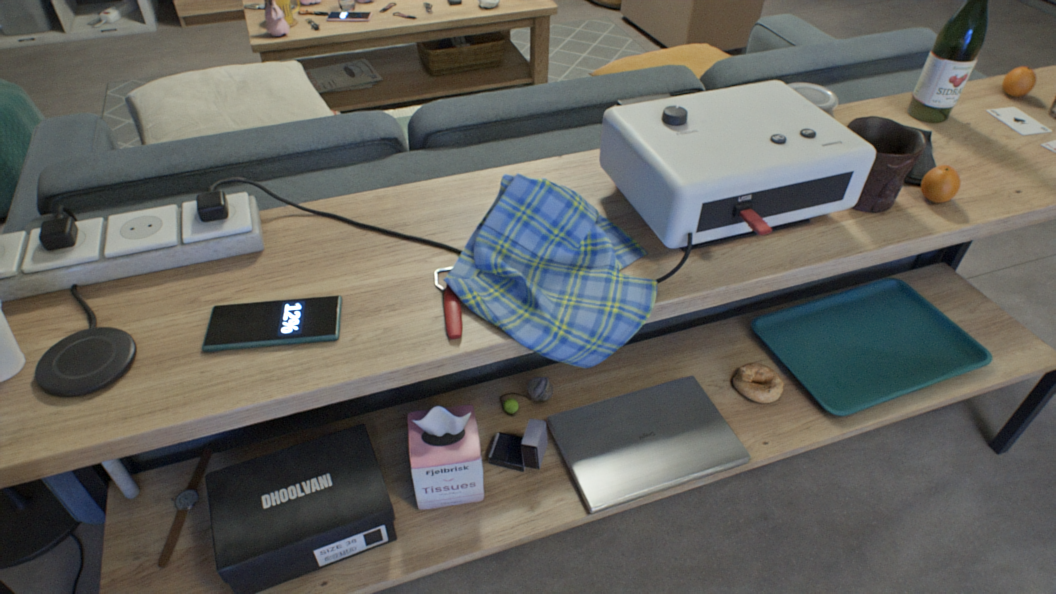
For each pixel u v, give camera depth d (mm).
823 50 1388
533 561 1446
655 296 847
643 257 910
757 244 932
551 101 1231
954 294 1579
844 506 1545
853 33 3503
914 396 1360
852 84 1375
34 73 3114
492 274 879
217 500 1071
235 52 3291
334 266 893
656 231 880
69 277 846
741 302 1552
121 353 764
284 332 792
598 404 1311
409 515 1165
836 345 1454
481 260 875
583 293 854
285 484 1093
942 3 3817
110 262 852
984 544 1480
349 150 1151
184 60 3223
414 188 1025
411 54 2937
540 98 1234
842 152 867
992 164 1083
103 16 3418
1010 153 1108
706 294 863
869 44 1414
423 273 884
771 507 1542
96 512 1295
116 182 1053
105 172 1052
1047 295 2063
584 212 883
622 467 1209
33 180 1396
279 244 925
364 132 1149
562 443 1246
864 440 1676
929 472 1611
